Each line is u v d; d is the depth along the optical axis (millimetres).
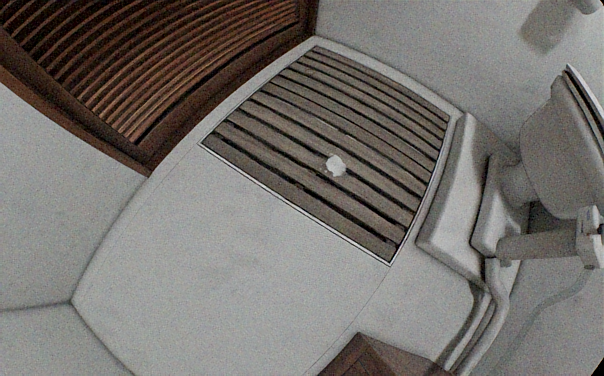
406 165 514
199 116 560
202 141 536
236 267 424
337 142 533
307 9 598
